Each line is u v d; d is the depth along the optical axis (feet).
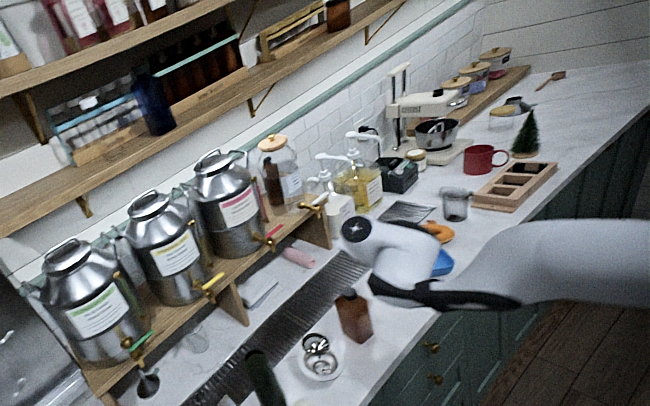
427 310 3.545
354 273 4.204
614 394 5.323
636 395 5.281
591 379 5.491
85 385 3.642
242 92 3.440
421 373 3.974
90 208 3.567
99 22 2.999
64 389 3.732
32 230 3.312
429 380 4.132
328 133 5.310
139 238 3.132
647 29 5.881
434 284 2.224
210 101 3.581
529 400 5.429
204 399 3.675
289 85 4.742
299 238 4.986
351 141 4.687
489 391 5.605
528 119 4.799
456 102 5.177
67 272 2.789
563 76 6.309
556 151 4.912
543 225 1.837
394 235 2.557
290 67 3.718
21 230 3.261
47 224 3.372
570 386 5.469
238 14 4.040
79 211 3.512
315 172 5.360
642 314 6.022
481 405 5.494
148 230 3.109
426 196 4.927
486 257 1.977
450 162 5.398
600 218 6.166
